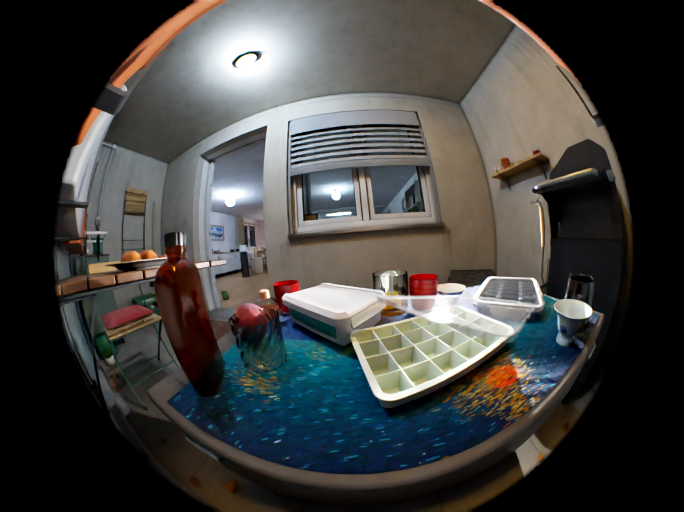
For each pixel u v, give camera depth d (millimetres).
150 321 411
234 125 1455
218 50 374
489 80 595
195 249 1603
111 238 661
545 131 353
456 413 90
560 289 276
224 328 1316
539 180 611
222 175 2630
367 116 1361
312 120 1402
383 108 1336
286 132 1421
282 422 108
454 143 1301
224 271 4857
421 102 1294
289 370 204
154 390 69
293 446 78
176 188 1568
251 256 7138
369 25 440
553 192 237
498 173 971
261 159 2467
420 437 77
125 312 317
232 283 3646
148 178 1218
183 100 697
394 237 1403
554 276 321
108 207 552
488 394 93
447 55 587
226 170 2492
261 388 158
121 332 208
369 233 1417
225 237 5543
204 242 1773
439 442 64
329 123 1392
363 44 663
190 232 1564
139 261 159
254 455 56
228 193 3650
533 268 800
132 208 986
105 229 542
